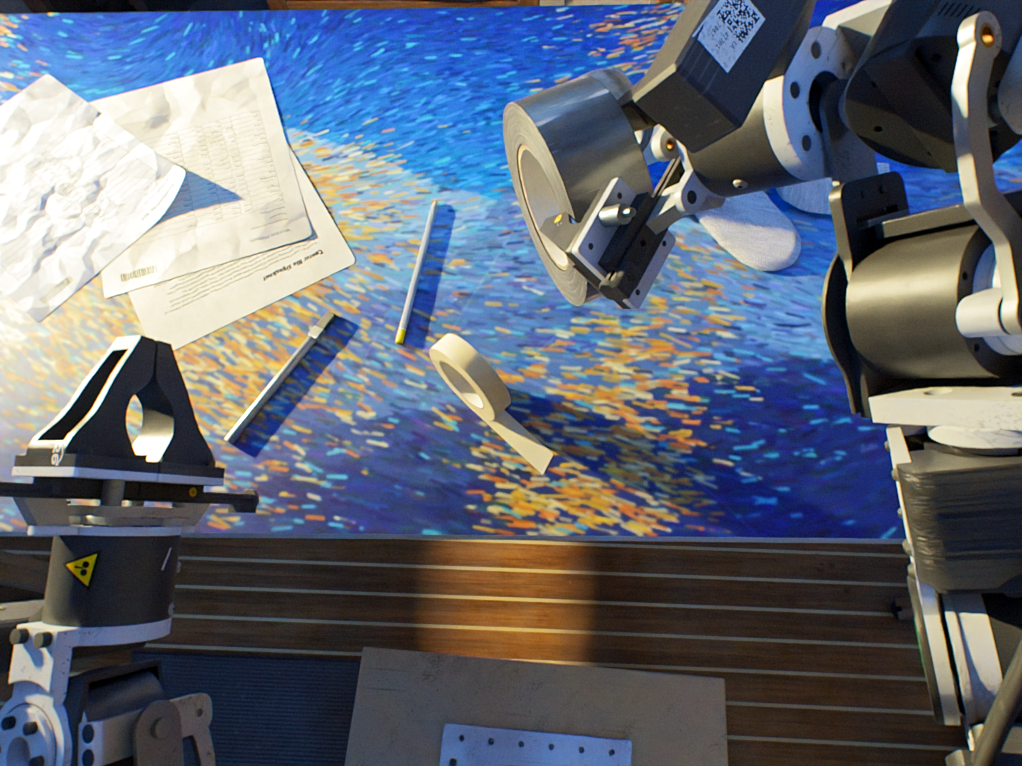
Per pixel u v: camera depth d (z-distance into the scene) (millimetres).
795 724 1226
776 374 634
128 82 808
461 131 763
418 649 1295
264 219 721
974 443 234
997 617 248
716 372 637
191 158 758
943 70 211
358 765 798
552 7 837
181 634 1320
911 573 260
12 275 703
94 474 312
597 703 816
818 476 594
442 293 680
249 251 705
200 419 634
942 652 252
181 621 1329
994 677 244
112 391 333
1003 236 198
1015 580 239
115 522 330
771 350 644
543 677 829
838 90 263
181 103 791
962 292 224
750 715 1234
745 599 1313
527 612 1316
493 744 793
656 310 665
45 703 302
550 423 622
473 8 841
